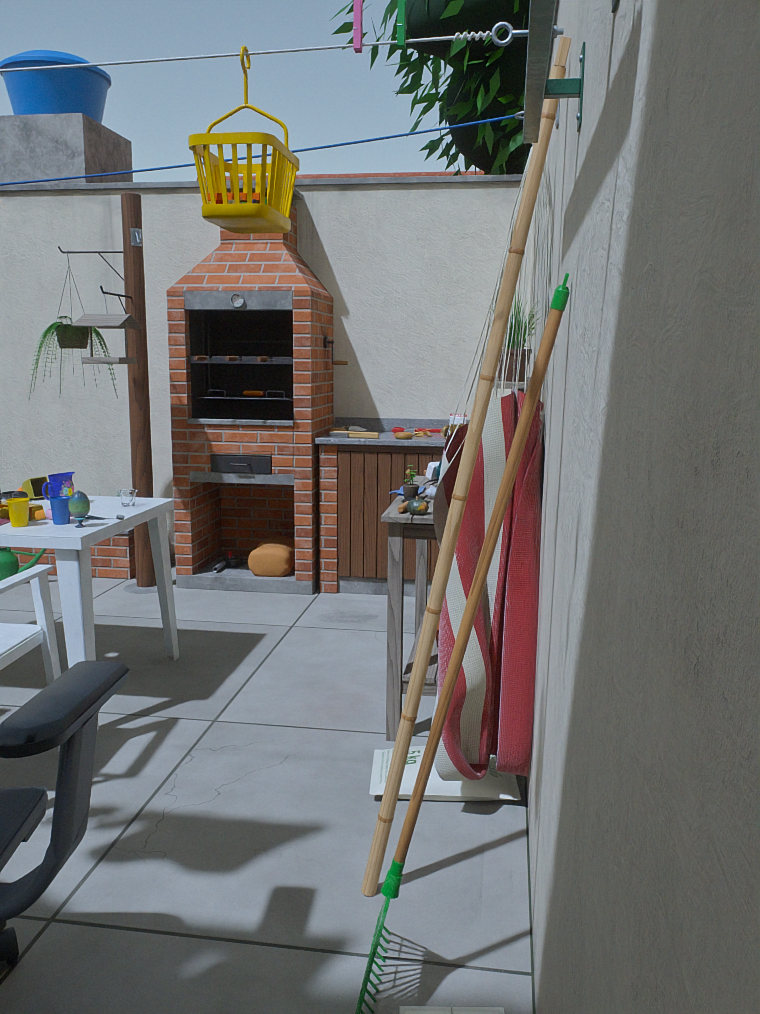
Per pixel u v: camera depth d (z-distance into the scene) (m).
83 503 2.933
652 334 0.590
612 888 0.688
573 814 1.048
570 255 1.476
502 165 8.887
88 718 1.479
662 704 0.506
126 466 5.352
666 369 0.532
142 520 3.281
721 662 0.375
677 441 0.490
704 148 0.446
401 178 4.789
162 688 3.356
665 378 0.534
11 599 4.559
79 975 1.796
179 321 4.547
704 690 0.404
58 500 2.976
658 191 0.586
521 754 2.333
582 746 0.968
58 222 5.145
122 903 2.034
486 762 2.405
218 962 1.839
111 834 2.327
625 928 0.614
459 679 2.257
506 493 1.483
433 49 7.908
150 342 5.190
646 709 0.560
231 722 3.053
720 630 0.379
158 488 5.346
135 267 4.466
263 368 5.029
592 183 1.098
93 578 5.008
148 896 2.061
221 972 1.809
